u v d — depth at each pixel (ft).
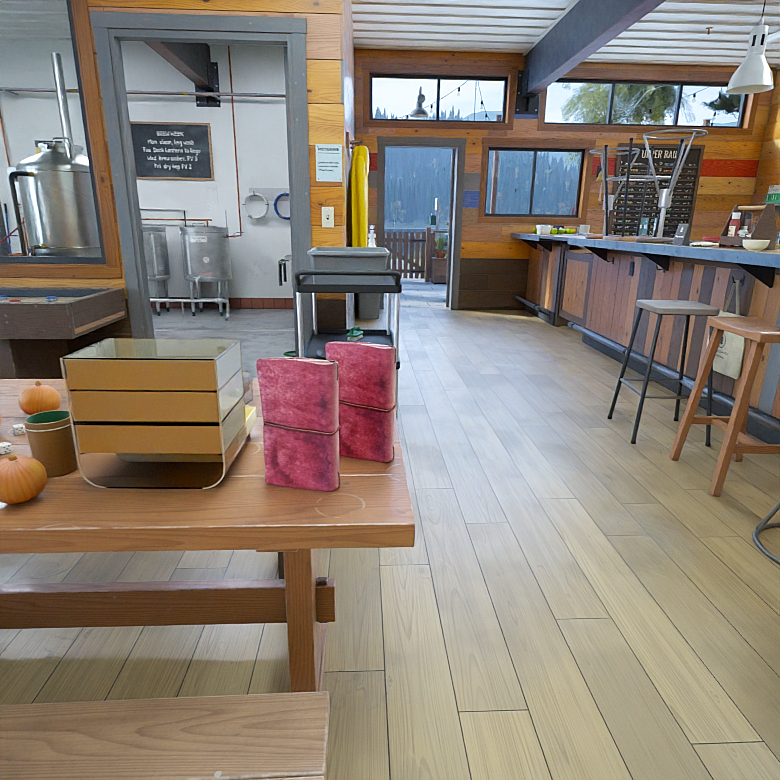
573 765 4.143
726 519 7.642
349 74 14.693
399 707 4.618
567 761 4.173
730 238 11.025
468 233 24.722
